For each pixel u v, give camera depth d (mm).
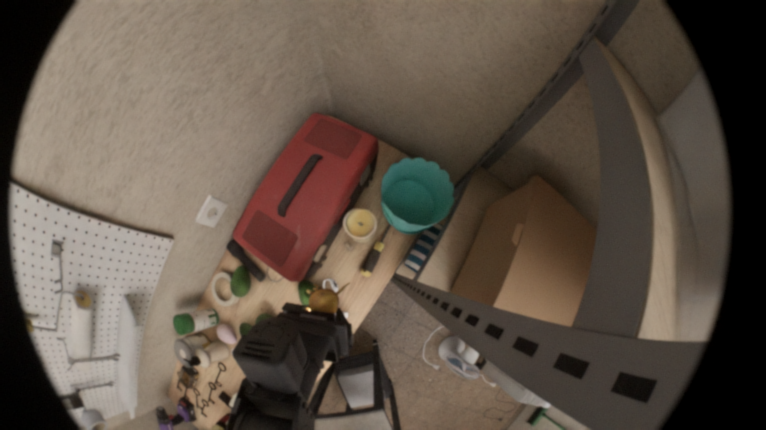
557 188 389
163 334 390
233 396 456
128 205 217
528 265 267
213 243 530
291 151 482
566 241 274
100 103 88
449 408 1119
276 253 420
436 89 404
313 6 321
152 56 135
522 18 160
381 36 343
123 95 125
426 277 458
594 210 330
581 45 114
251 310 552
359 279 580
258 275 552
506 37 207
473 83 332
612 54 85
